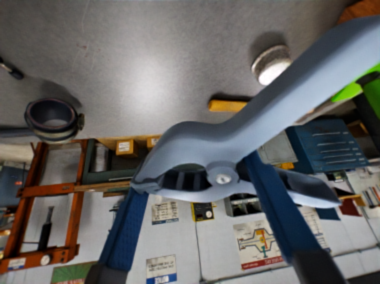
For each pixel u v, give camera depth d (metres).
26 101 0.277
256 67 0.248
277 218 0.065
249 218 2.227
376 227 2.360
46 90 0.257
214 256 1.991
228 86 0.304
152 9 0.165
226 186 0.101
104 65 0.224
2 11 0.151
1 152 2.417
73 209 1.693
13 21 0.160
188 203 2.227
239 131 0.079
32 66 0.212
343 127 2.386
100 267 0.086
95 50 0.201
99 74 0.239
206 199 0.123
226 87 0.306
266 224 2.215
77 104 0.302
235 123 0.086
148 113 0.365
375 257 2.182
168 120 0.410
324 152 2.157
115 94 0.287
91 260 1.847
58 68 0.220
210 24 0.187
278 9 0.180
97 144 2.435
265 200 0.073
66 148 2.361
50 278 1.744
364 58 0.050
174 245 1.996
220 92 0.319
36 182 1.870
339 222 2.334
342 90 0.226
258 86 0.315
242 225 2.177
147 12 0.167
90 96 0.284
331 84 0.056
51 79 0.237
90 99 0.292
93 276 0.084
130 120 0.386
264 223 2.218
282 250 0.058
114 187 1.644
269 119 0.069
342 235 2.261
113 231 0.105
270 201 0.071
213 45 0.214
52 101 0.275
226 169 0.090
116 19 0.170
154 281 1.823
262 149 2.120
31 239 1.872
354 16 0.178
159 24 0.180
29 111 0.245
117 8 0.160
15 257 1.453
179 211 2.170
